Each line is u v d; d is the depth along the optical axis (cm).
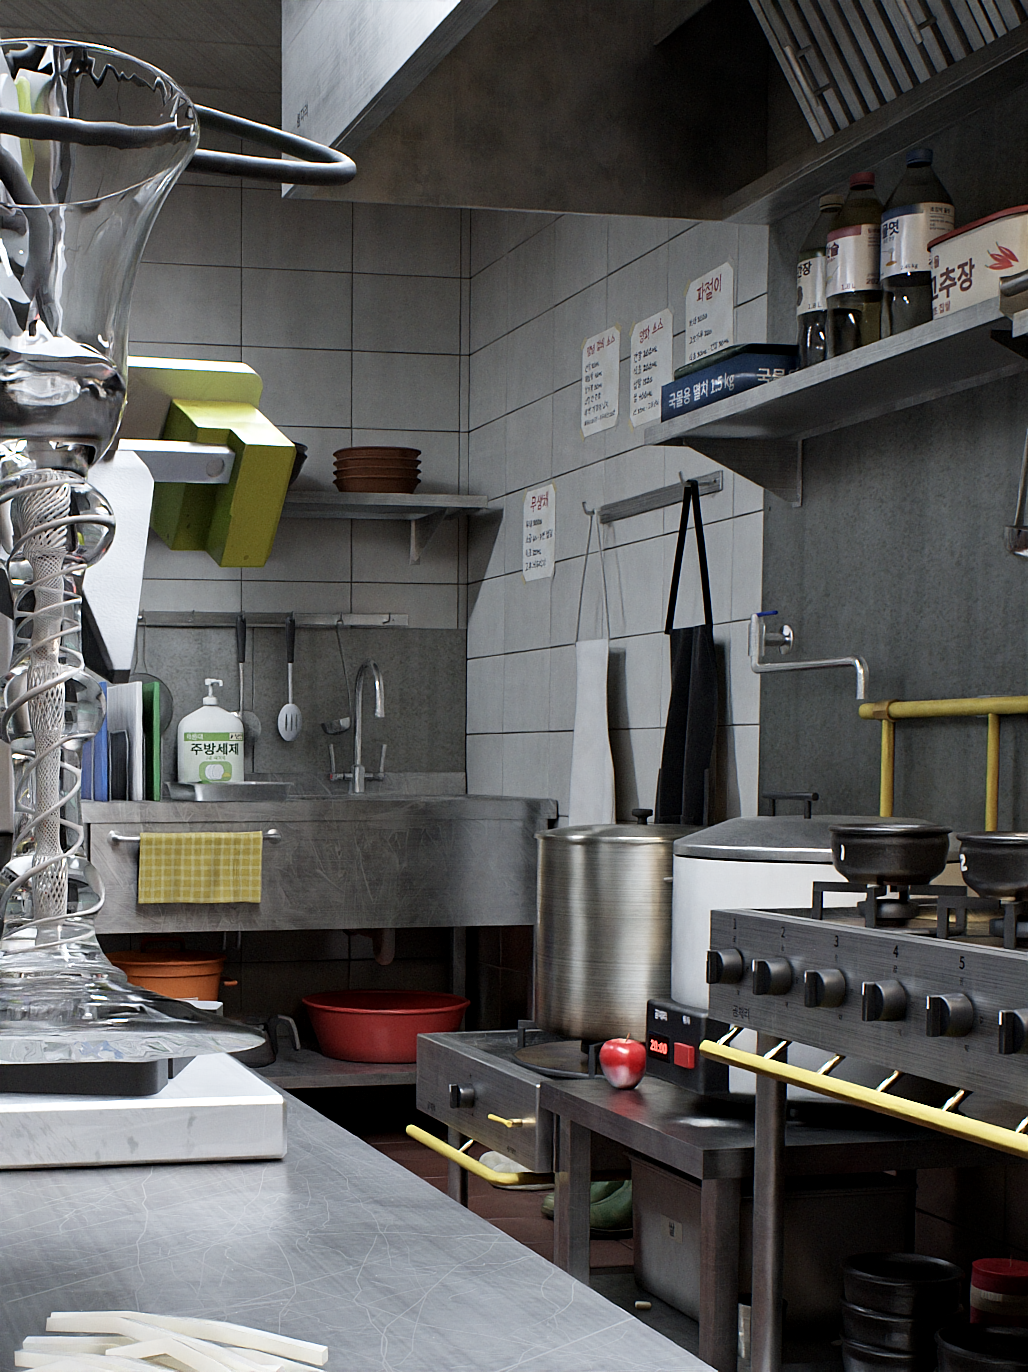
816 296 317.7
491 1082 322.6
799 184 338.0
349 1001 509.3
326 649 517.8
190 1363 28.7
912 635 320.5
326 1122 55.9
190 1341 29.4
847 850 233.6
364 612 519.2
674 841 286.1
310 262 509.8
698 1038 268.7
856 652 337.1
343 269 511.7
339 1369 33.4
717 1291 252.8
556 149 353.8
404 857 459.6
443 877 461.8
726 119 359.9
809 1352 265.2
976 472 302.8
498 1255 41.0
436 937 529.6
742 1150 250.4
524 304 481.9
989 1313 238.4
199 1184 47.8
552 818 465.7
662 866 317.8
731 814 382.0
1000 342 262.3
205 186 502.9
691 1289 279.9
